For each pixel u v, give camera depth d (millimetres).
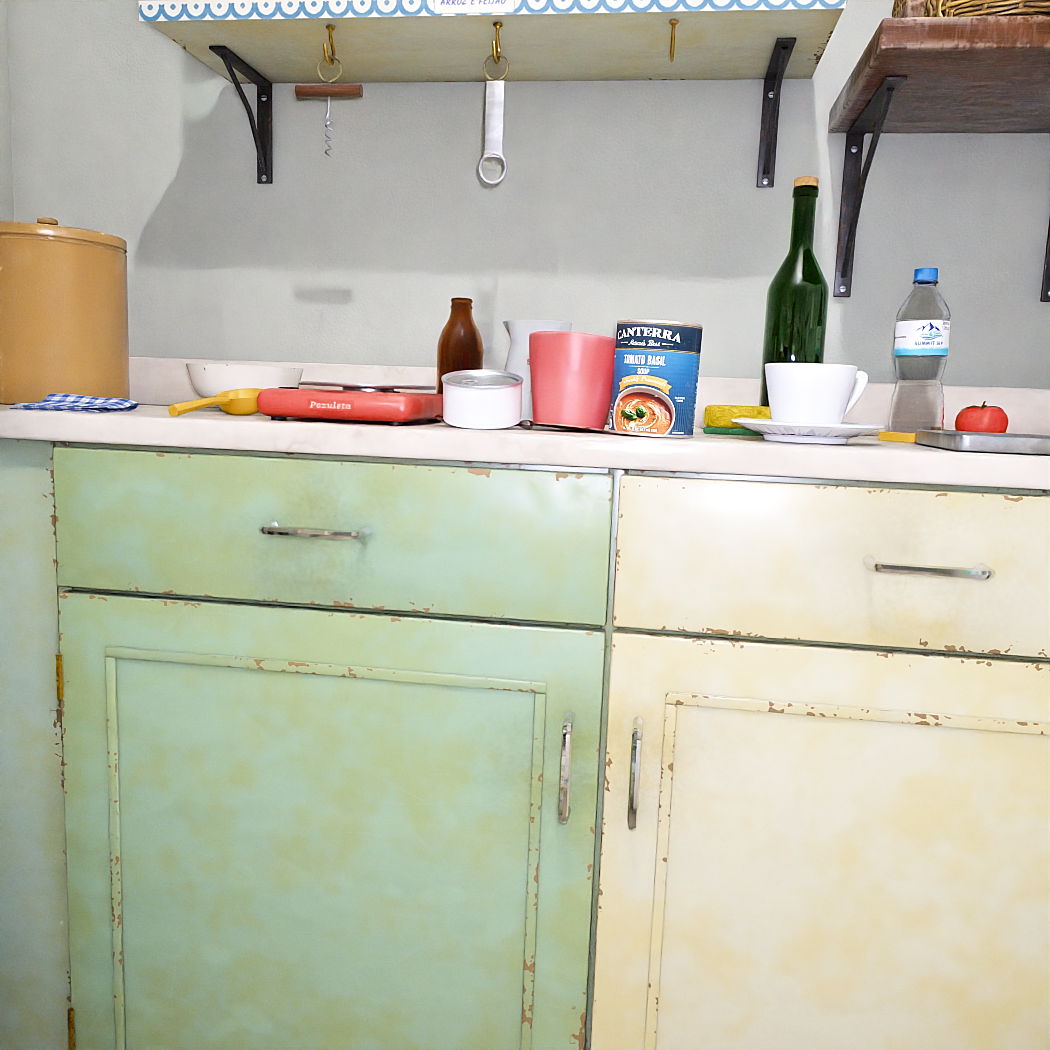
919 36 910
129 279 1379
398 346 1334
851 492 862
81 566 986
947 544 856
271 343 1361
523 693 934
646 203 1259
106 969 1048
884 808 896
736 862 925
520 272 1295
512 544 915
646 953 952
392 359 1338
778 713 899
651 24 1048
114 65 1340
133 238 1370
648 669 912
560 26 1064
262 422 937
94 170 1365
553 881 956
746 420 924
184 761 999
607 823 939
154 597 987
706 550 888
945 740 879
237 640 971
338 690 962
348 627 951
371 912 991
